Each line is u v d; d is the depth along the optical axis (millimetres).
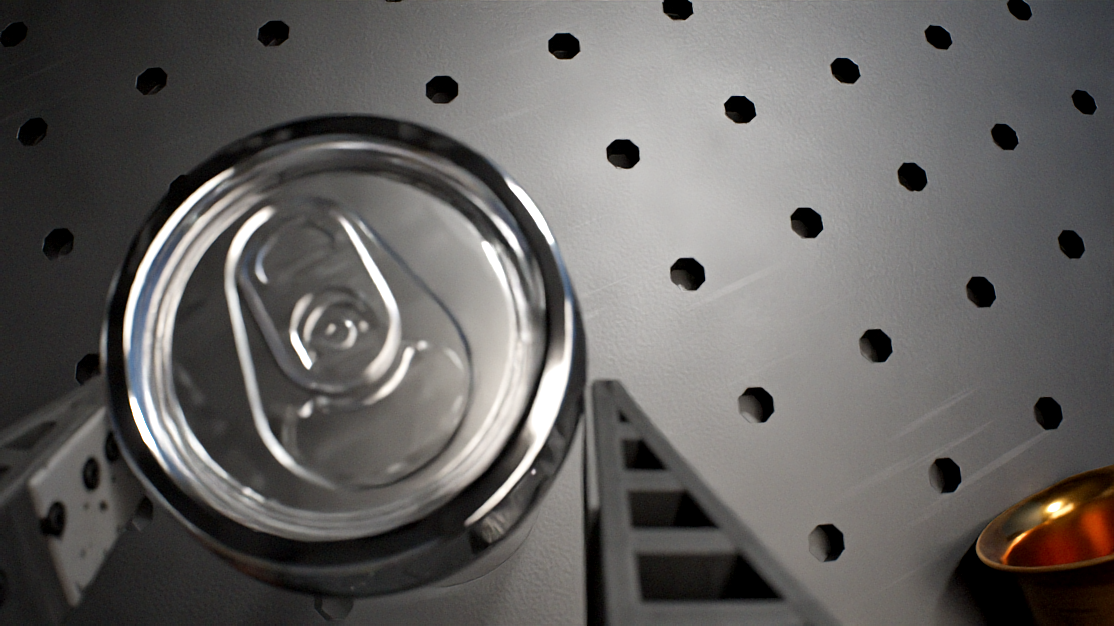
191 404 103
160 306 106
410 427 104
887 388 286
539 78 313
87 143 293
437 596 255
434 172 112
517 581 259
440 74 311
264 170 111
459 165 110
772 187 306
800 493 273
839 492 274
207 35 310
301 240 110
